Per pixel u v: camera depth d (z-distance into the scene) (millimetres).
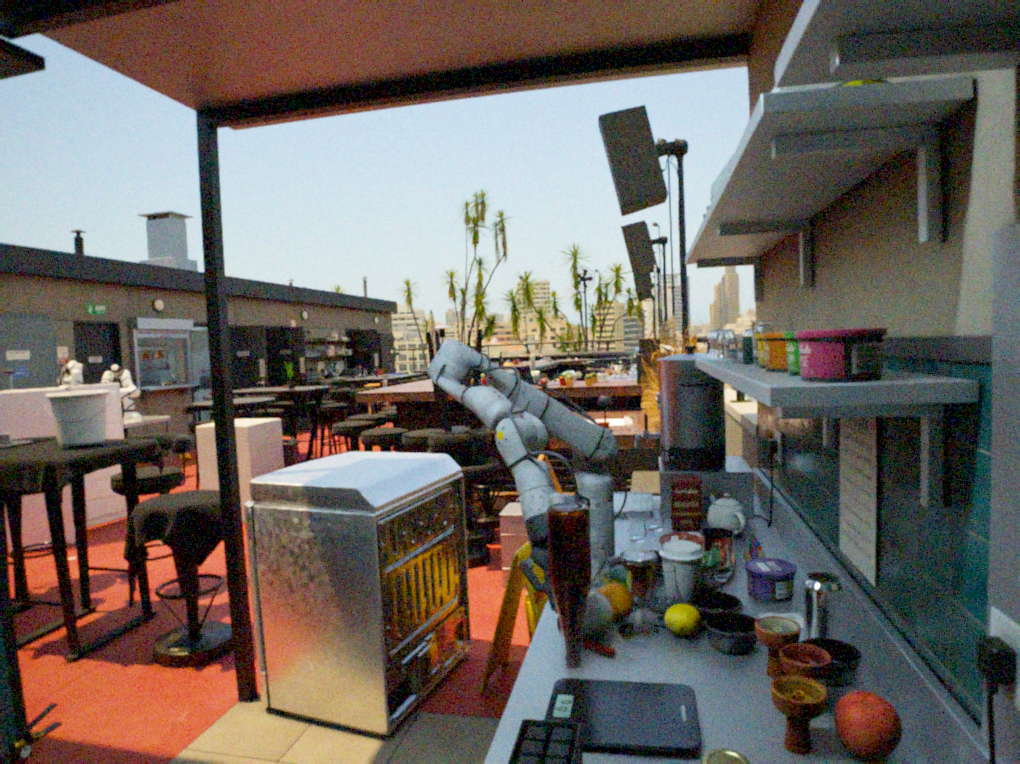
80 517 3622
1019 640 604
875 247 1029
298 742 2377
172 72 2157
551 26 1987
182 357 10201
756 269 2062
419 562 2615
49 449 3325
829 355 763
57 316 7906
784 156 816
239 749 2337
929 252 829
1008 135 627
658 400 2091
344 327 15793
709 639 1152
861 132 787
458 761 2238
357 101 2380
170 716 2565
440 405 4402
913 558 902
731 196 1157
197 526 2984
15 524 3717
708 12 1925
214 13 1796
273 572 2492
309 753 2308
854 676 993
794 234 1591
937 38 519
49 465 2904
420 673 2578
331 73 2253
